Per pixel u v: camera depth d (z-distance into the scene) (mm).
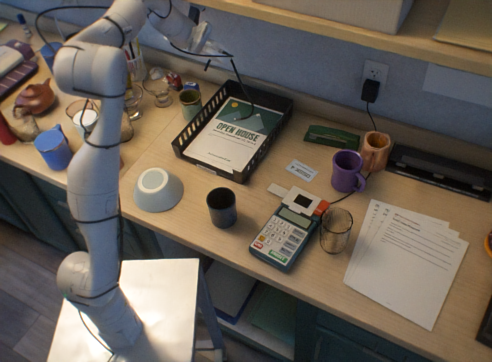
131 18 882
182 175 1394
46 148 1355
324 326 1283
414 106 1332
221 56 1090
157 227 1283
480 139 1304
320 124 1500
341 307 1104
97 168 796
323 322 1262
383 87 1331
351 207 1286
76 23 1832
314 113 1521
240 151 1431
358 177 1243
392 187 1322
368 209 1278
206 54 1170
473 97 1218
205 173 1394
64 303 1206
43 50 1673
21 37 1919
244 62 1536
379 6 870
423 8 955
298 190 1283
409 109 1348
